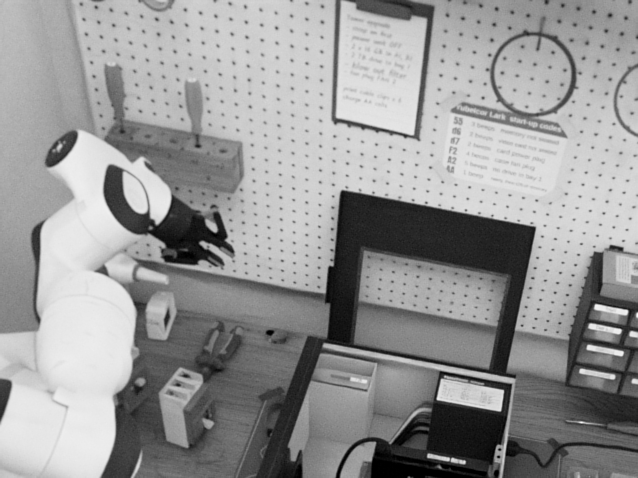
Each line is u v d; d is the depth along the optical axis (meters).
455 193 1.754
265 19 1.549
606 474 1.915
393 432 1.872
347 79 1.606
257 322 2.089
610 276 1.720
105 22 1.586
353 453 1.822
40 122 1.673
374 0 1.494
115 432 1.168
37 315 1.259
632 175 1.683
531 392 2.038
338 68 1.594
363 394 1.728
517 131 1.644
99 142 1.379
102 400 1.166
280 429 1.604
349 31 1.544
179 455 1.790
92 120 1.756
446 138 1.670
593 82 1.564
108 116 1.719
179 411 1.729
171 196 1.505
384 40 1.548
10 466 1.123
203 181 1.721
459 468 1.706
